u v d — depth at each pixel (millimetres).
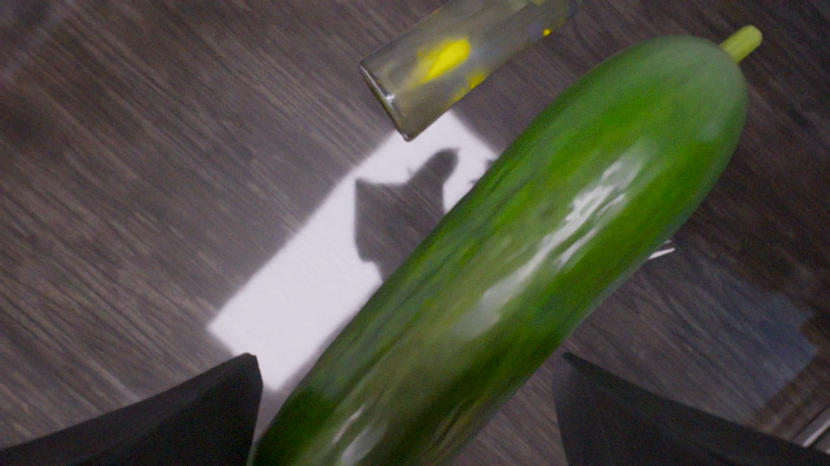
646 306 436
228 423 118
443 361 116
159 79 418
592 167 113
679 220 119
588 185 113
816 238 432
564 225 114
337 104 420
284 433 127
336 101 420
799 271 435
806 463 67
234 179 425
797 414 445
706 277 435
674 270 434
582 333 438
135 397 439
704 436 79
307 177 425
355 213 428
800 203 430
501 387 120
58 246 428
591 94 119
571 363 126
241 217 427
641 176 112
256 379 138
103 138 421
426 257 124
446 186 427
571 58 419
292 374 439
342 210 428
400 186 426
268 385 439
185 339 436
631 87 116
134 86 418
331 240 430
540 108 422
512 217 117
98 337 435
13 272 430
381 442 118
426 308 119
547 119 122
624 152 112
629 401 98
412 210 428
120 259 430
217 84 418
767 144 426
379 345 121
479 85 420
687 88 114
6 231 427
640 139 112
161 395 100
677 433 82
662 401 96
